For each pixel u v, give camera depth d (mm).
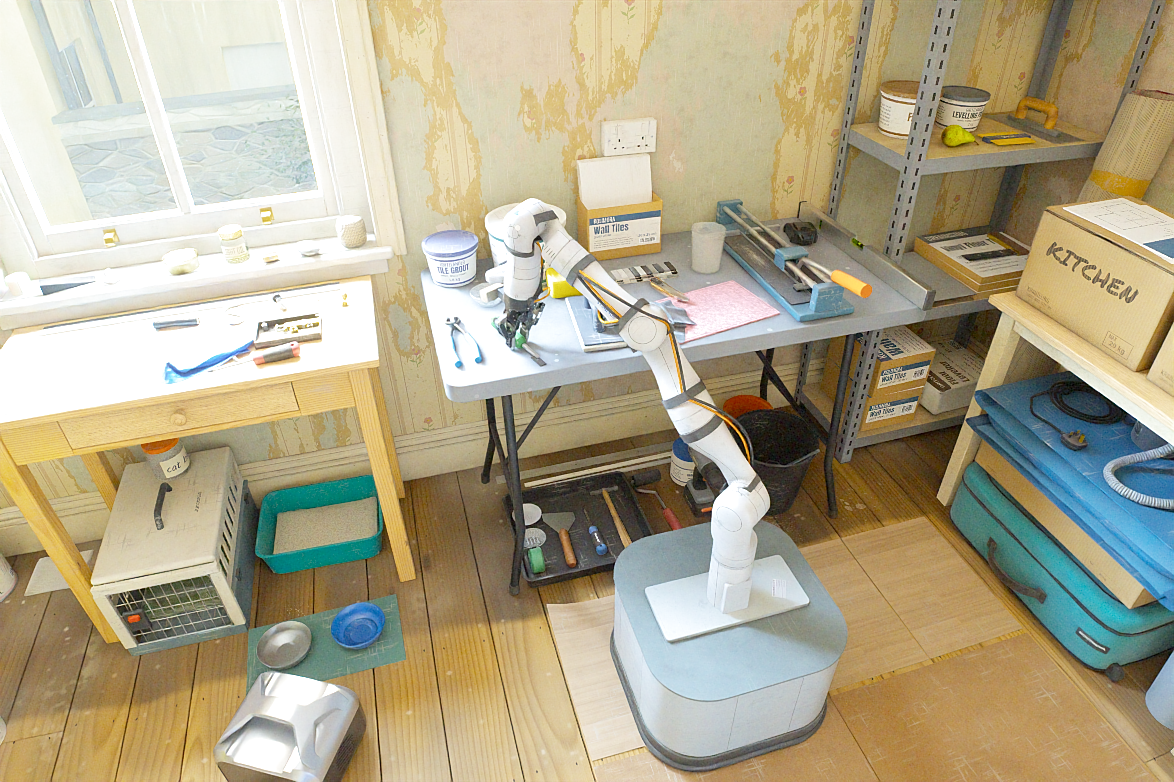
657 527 2272
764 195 2240
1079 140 2021
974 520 2117
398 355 2205
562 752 1694
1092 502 1698
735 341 1705
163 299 1898
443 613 2022
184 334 1764
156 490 2011
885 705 1764
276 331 1759
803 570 1740
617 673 1842
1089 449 1769
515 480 1883
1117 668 1761
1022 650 1873
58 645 1935
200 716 1770
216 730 1741
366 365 1661
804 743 1693
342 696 1612
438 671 1874
